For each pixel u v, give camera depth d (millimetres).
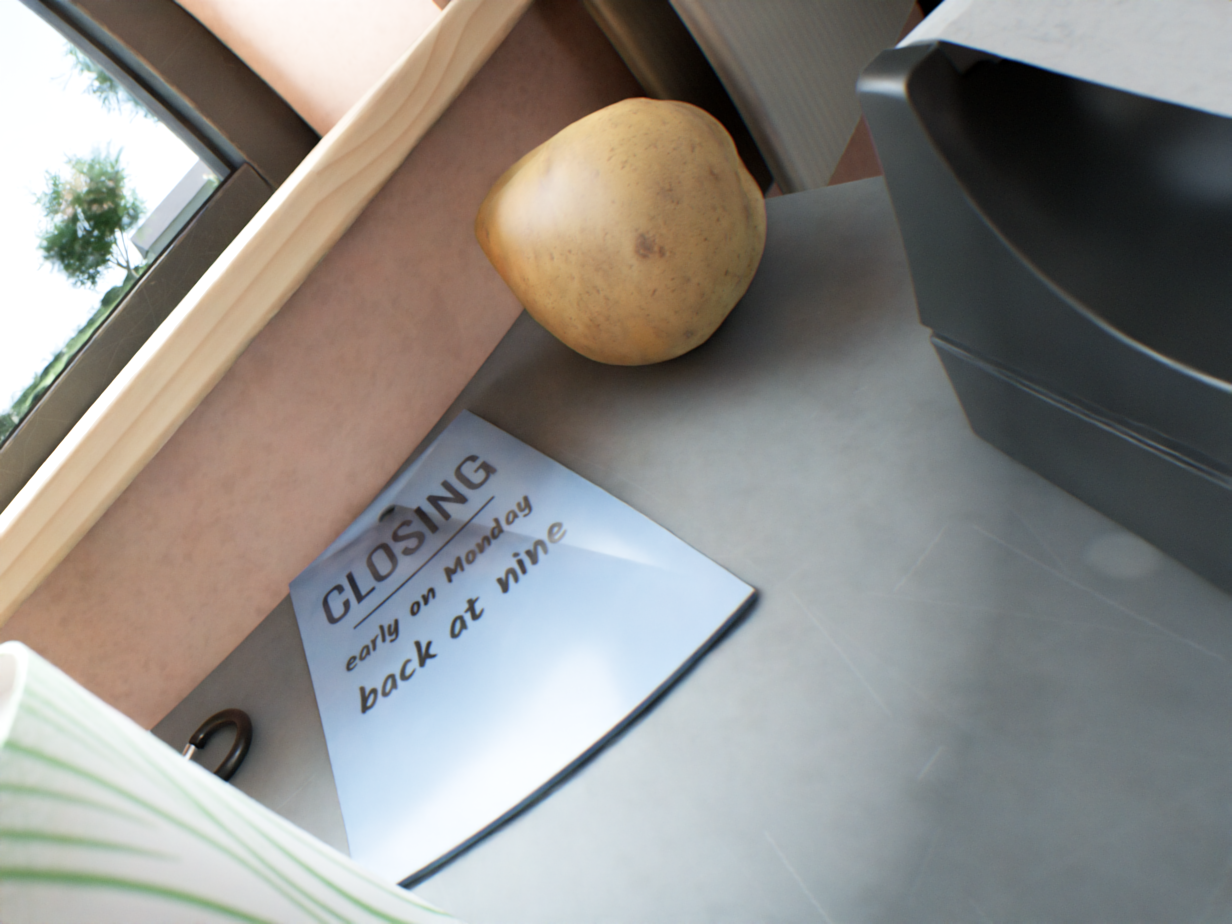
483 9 157
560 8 193
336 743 150
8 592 205
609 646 94
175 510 247
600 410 140
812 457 70
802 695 54
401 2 215
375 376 231
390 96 167
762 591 69
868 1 105
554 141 116
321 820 137
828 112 119
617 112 97
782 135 124
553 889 74
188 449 242
